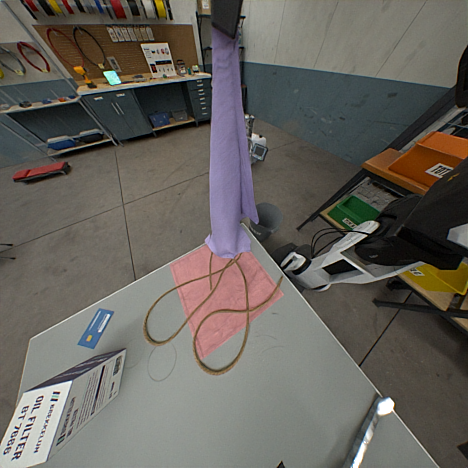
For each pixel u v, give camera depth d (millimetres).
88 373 191
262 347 261
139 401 223
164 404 221
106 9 1793
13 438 147
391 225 330
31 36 1654
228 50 87
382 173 634
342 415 211
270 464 188
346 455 190
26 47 1693
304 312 293
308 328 277
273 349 259
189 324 283
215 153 147
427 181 548
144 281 337
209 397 225
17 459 139
